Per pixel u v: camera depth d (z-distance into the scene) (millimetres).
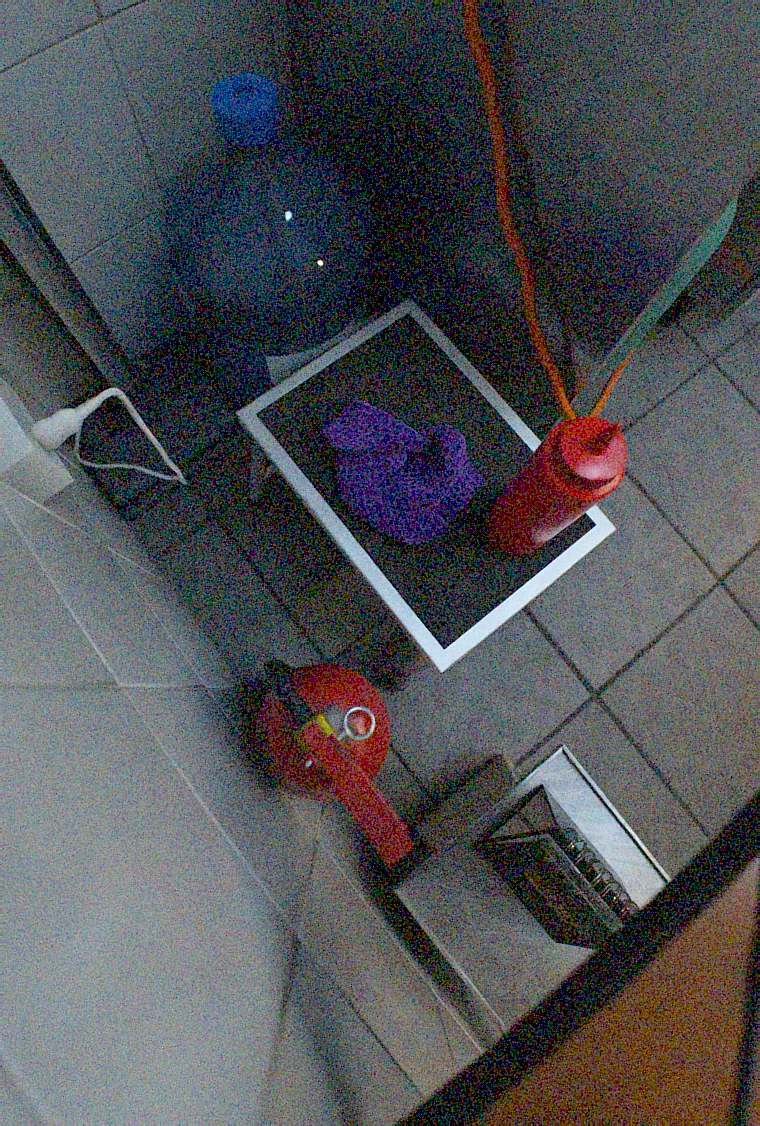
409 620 646
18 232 523
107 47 548
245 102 524
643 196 436
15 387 800
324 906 456
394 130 627
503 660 907
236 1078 198
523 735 884
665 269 464
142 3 533
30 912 169
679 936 231
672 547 956
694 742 889
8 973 145
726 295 888
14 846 183
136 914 219
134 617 553
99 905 202
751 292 858
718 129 355
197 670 653
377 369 706
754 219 771
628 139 414
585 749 883
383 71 576
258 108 523
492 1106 215
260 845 421
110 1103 142
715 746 889
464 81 502
